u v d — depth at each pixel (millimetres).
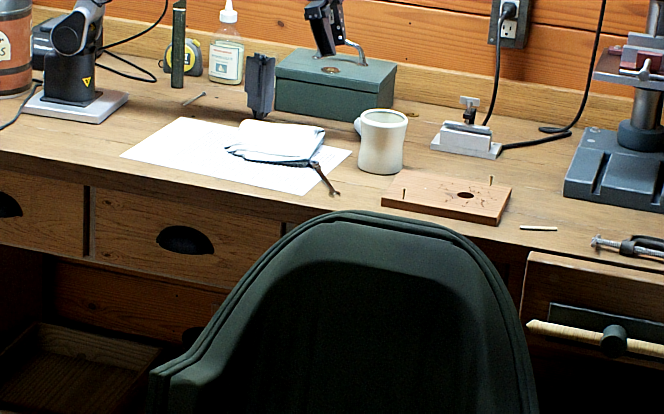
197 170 2416
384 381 1864
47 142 2486
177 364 1859
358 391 1874
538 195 2434
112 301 3234
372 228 1879
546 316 2218
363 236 1873
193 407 1822
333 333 1873
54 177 2430
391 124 2430
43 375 3025
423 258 1848
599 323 2189
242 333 1863
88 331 3281
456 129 2589
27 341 3071
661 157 2553
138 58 2969
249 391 1892
